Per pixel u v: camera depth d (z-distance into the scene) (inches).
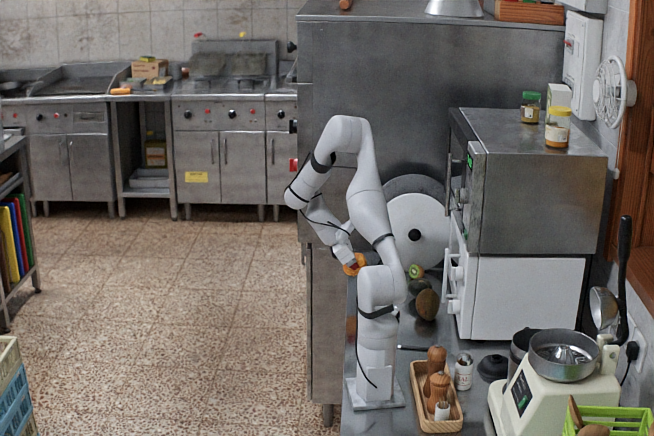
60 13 208.09
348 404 70.67
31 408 96.79
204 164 191.99
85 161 193.05
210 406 123.18
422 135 98.95
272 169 191.70
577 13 85.61
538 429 58.01
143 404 122.93
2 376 88.06
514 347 65.45
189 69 194.16
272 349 140.67
